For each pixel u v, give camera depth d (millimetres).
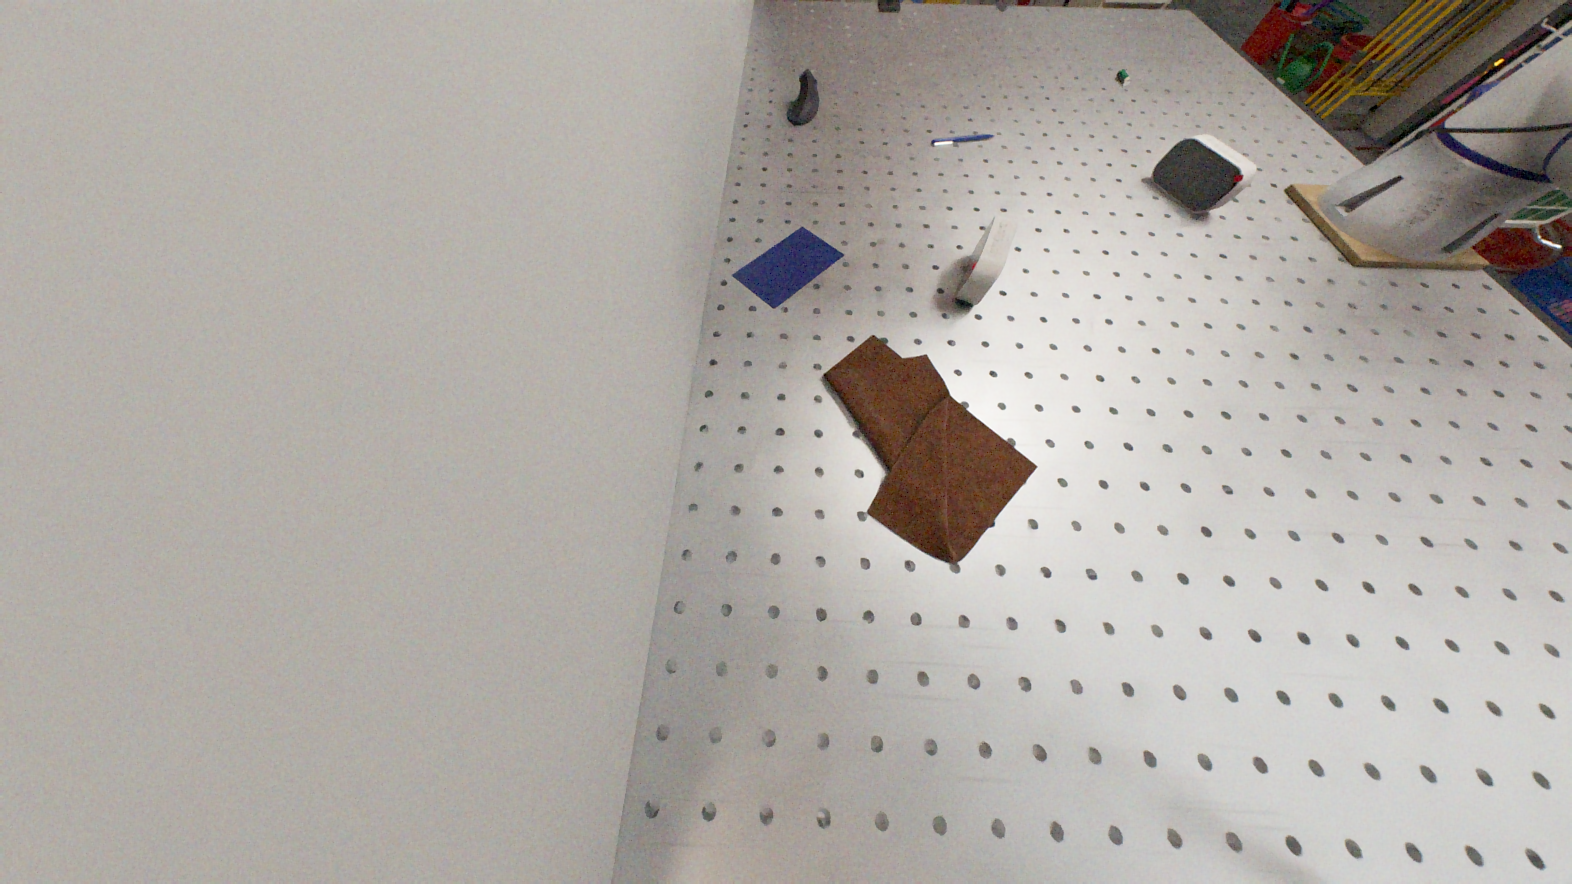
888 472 429
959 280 566
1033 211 641
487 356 142
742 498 415
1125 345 513
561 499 195
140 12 63
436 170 118
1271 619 364
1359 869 288
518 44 151
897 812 301
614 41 233
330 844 97
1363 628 361
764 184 672
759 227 618
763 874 285
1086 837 295
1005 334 520
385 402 106
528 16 156
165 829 70
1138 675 343
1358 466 436
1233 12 3222
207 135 71
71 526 59
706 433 450
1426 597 374
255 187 78
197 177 70
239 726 79
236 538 77
